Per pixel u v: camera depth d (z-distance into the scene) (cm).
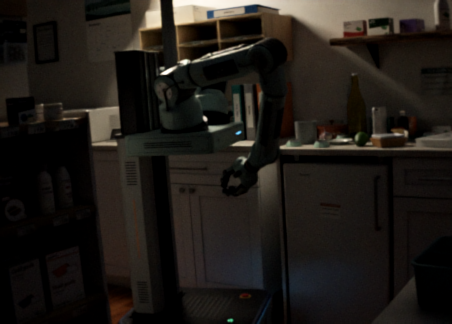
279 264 296.8
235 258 290.8
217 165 288.1
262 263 282.4
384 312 107.1
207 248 299.2
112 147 321.1
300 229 256.8
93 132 340.4
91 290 198.3
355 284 246.4
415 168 224.2
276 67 175.5
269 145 191.2
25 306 170.9
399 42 271.8
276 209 292.7
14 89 197.6
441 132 258.4
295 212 256.9
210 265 299.9
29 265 172.6
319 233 252.1
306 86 306.9
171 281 244.1
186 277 309.7
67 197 186.9
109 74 379.4
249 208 281.2
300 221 256.2
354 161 247.9
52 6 399.5
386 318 104.2
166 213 241.5
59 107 180.3
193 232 301.6
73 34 392.1
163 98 202.5
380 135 240.6
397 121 282.1
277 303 305.5
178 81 196.7
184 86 196.4
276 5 308.6
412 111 278.7
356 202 240.8
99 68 383.5
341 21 290.8
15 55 184.7
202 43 301.5
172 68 203.6
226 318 226.0
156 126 235.4
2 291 166.9
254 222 280.9
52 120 178.4
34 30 410.5
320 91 303.1
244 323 219.9
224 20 297.9
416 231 228.3
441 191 219.9
